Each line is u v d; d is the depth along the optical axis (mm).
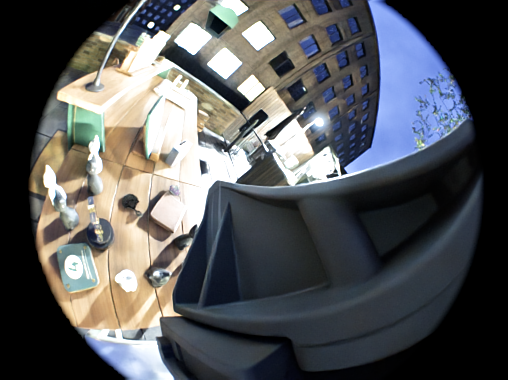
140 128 402
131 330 293
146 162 371
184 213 406
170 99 695
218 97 2565
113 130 278
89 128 145
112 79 158
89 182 145
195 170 571
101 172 209
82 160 153
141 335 320
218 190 78
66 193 93
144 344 88
